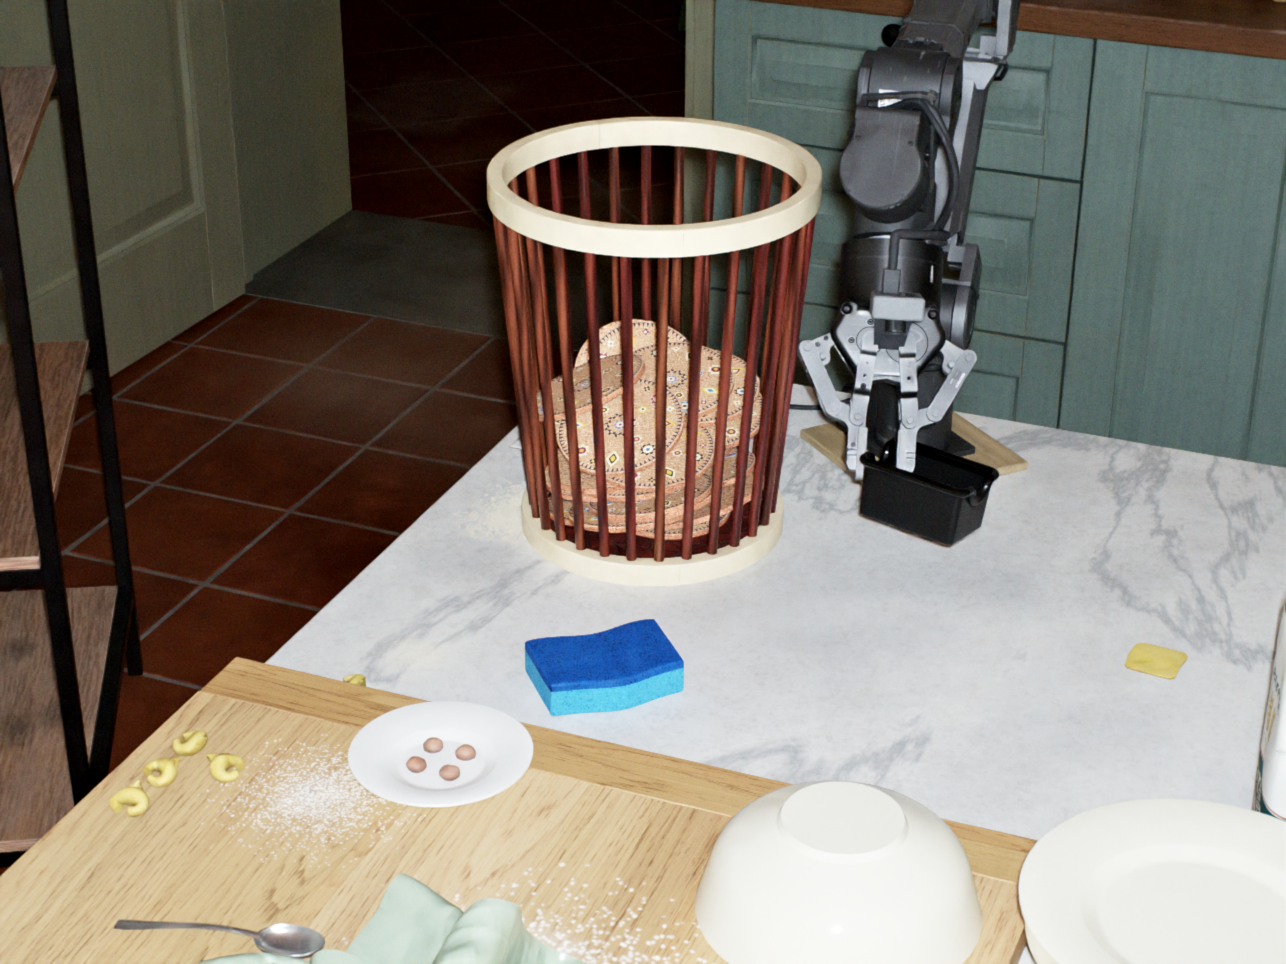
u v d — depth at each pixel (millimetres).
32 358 2377
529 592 1735
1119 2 3090
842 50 3267
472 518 1842
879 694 1607
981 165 3251
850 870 1290
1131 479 1906
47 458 2441
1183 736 1561
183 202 4250
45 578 2495
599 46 6039
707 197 1819
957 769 1524
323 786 1464
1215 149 3111
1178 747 1549
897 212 1608
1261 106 3065
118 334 4123
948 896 1300
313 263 4647
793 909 1281
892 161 1589
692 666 1640
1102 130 3160
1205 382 3261
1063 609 1714
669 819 1432
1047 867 1264
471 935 1156
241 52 4398
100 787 1462
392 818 1433
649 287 1858
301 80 4630
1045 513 1852
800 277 1689
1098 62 3122
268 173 4573
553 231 1613
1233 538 1814
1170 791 1502
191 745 1490
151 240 4161
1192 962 1207
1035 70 3168
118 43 3965
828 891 1283
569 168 5172
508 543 1804
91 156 3956
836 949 1273
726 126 1789
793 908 1282
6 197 2294
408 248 4723
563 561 1764
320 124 4734
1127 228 3207
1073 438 1976
